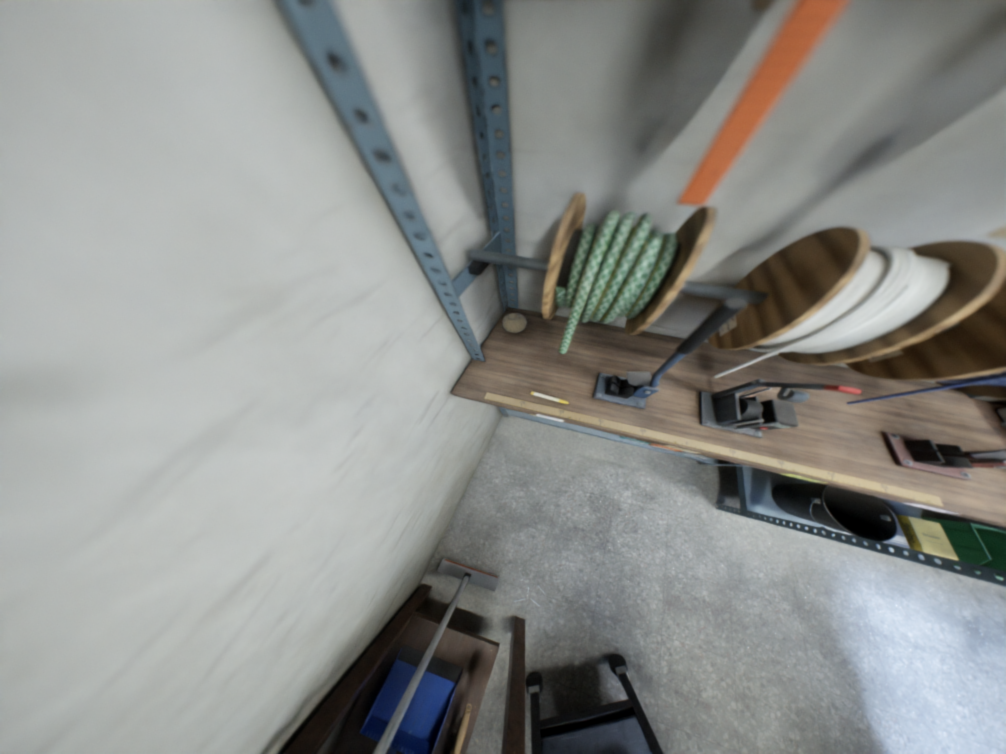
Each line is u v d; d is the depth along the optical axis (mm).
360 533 418
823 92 236
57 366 113
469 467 1075
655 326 633
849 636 923
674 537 1096
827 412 524
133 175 113
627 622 939
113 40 99
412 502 592
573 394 543
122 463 142
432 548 977
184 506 176
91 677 163
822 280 260
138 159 113
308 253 191
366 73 184
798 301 280
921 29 197
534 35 247
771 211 337
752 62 230
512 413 1313
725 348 377
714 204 346
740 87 246
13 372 104
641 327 347
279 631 318
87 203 106
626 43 238
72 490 129
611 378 532
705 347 626
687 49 232
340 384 266
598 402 532
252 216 155
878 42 206
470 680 743
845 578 1020
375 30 179
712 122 273
